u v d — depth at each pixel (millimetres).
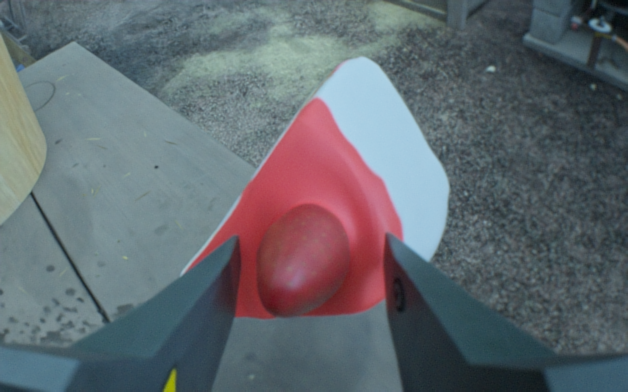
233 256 114
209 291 97
